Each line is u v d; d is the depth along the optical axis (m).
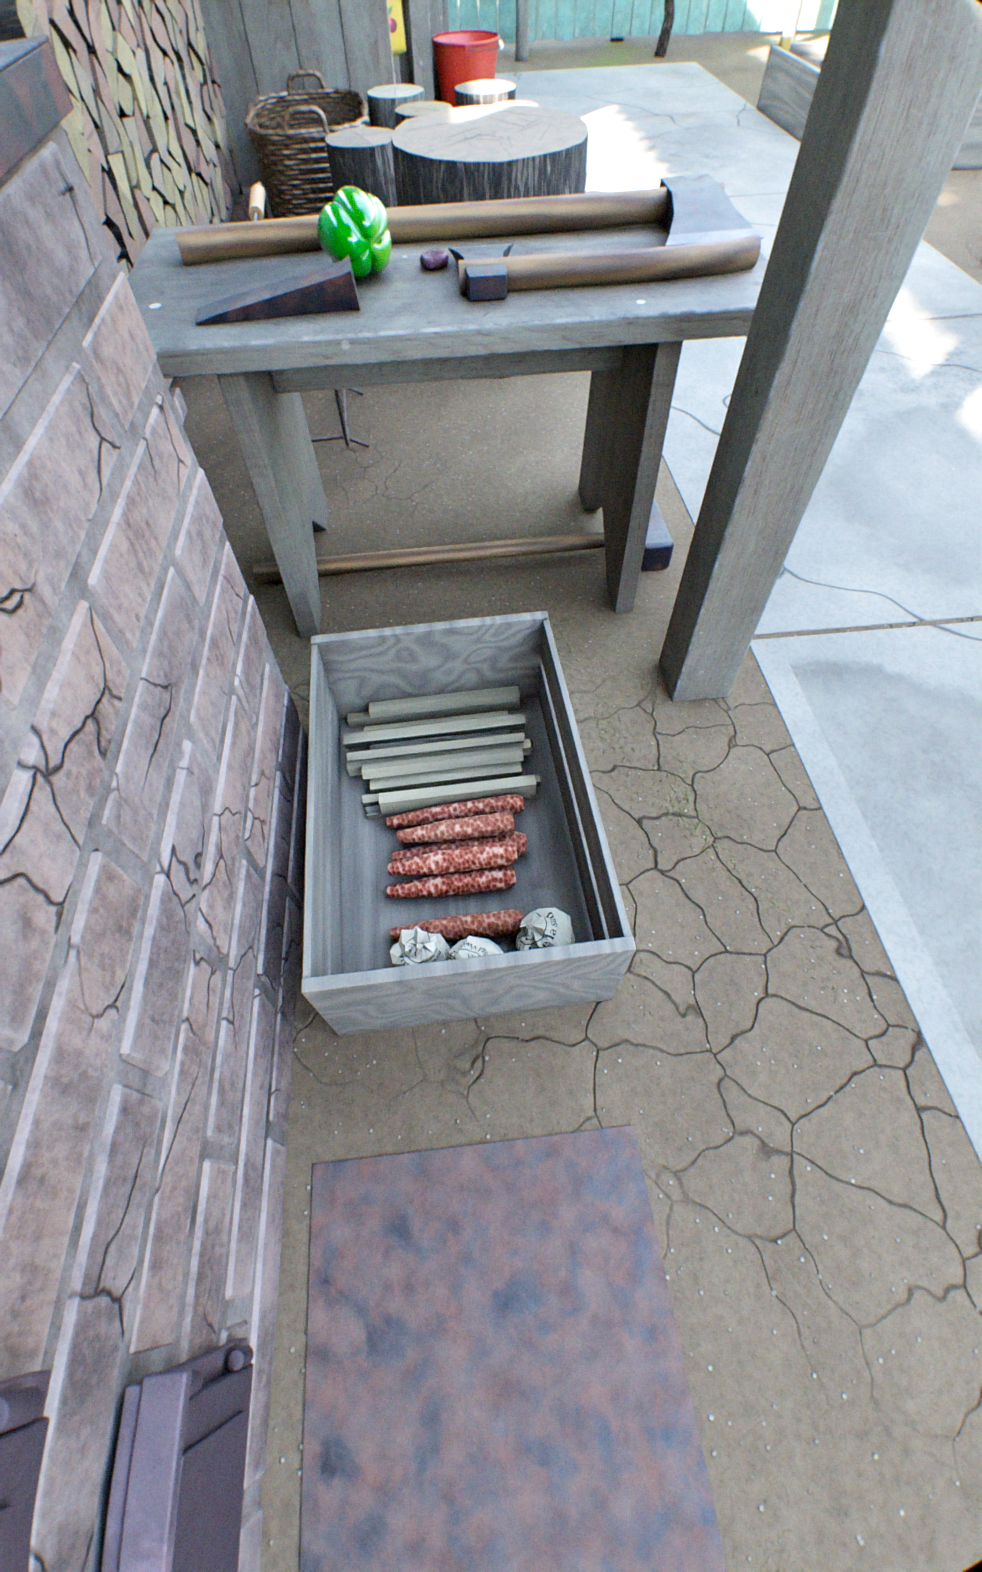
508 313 0.758
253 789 0.693
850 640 1.083
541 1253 0.636
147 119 1.457
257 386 0.856
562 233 0.895
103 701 0.407
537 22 3.740
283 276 0.839
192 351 0.739
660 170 2.485
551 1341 0.599
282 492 0.944
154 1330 0.406
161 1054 0.440
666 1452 0.557
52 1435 0.306
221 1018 0.558
